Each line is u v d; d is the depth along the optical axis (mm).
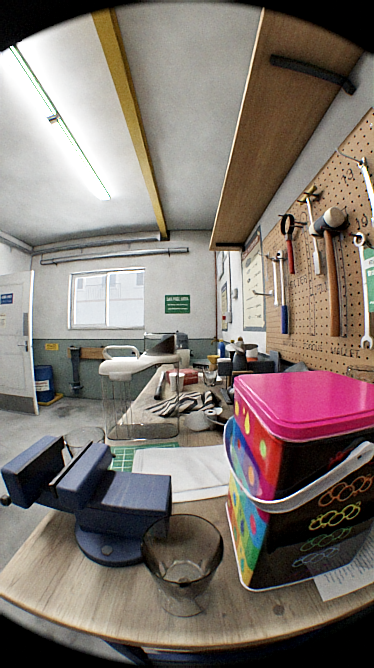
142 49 504
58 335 3120
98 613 88
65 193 1847
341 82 202
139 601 112
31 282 2221
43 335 3127
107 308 3191
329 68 185
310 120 369
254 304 1231
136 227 2891
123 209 2359
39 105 705
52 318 3116
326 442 115
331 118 317
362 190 298
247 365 844
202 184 1914
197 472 361
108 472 248
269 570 119
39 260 3100
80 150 1266
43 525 193
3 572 95
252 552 131
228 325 2128
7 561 442
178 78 731
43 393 2721
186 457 413
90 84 690
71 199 1982
